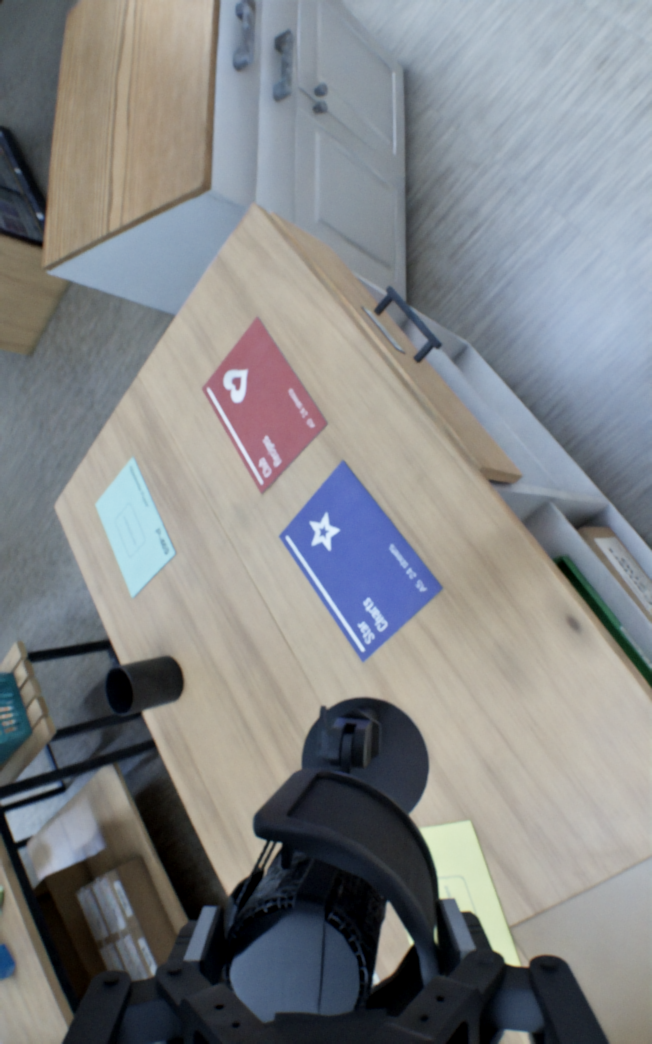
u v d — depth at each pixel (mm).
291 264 834
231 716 888
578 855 594
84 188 1374
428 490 704
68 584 2789
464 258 1648
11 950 1650
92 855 2255
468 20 1637
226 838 892
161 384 996
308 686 804
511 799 639
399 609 722
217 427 916
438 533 696
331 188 1454
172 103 1187
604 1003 568
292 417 825
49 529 2898
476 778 663
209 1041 139
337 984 198
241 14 1176
